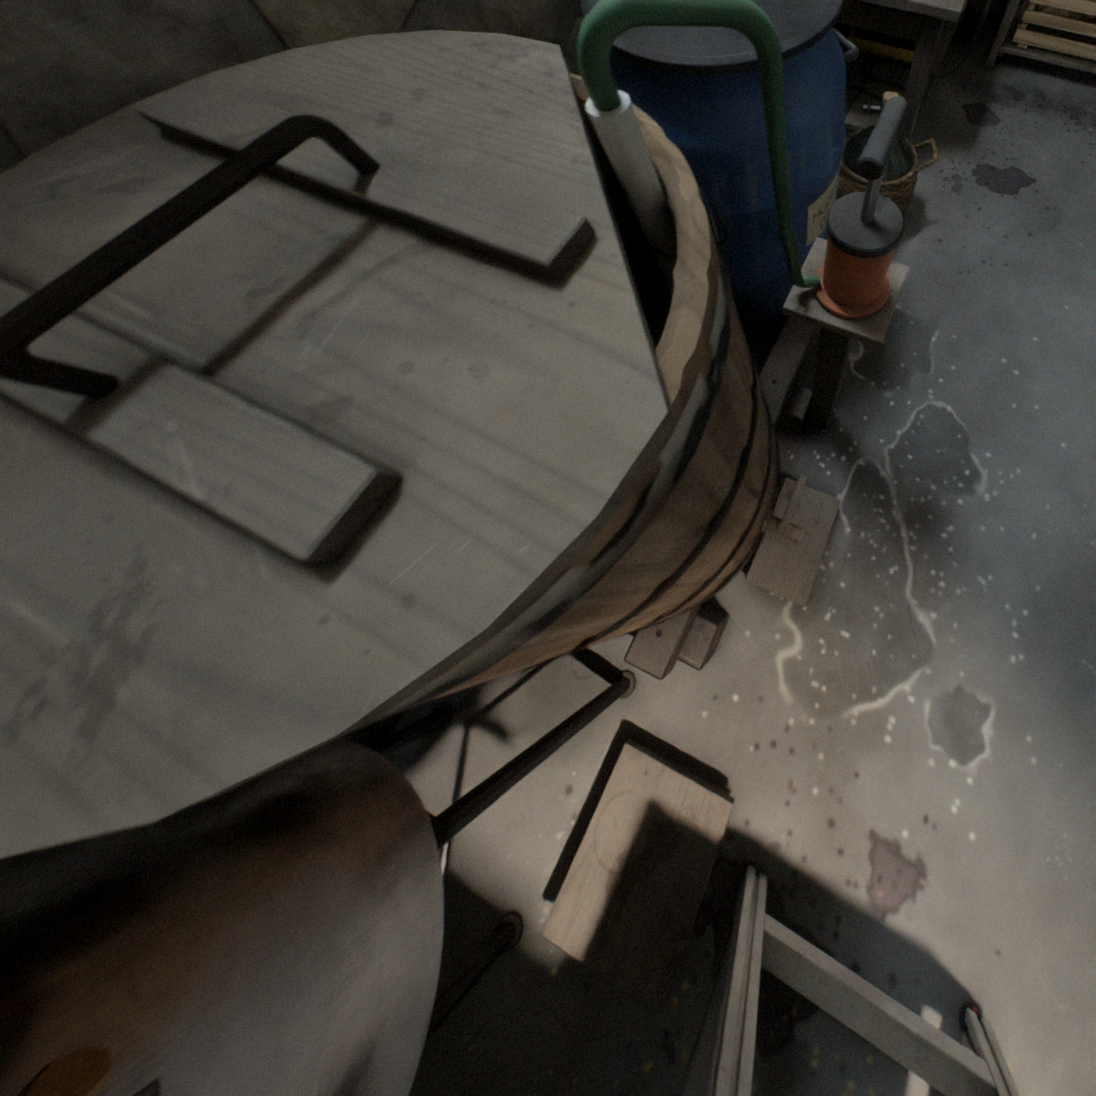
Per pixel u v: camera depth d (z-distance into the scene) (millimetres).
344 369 229
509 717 886
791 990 730
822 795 839
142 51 354
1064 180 1603
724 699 904
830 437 1156
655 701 901
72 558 188
